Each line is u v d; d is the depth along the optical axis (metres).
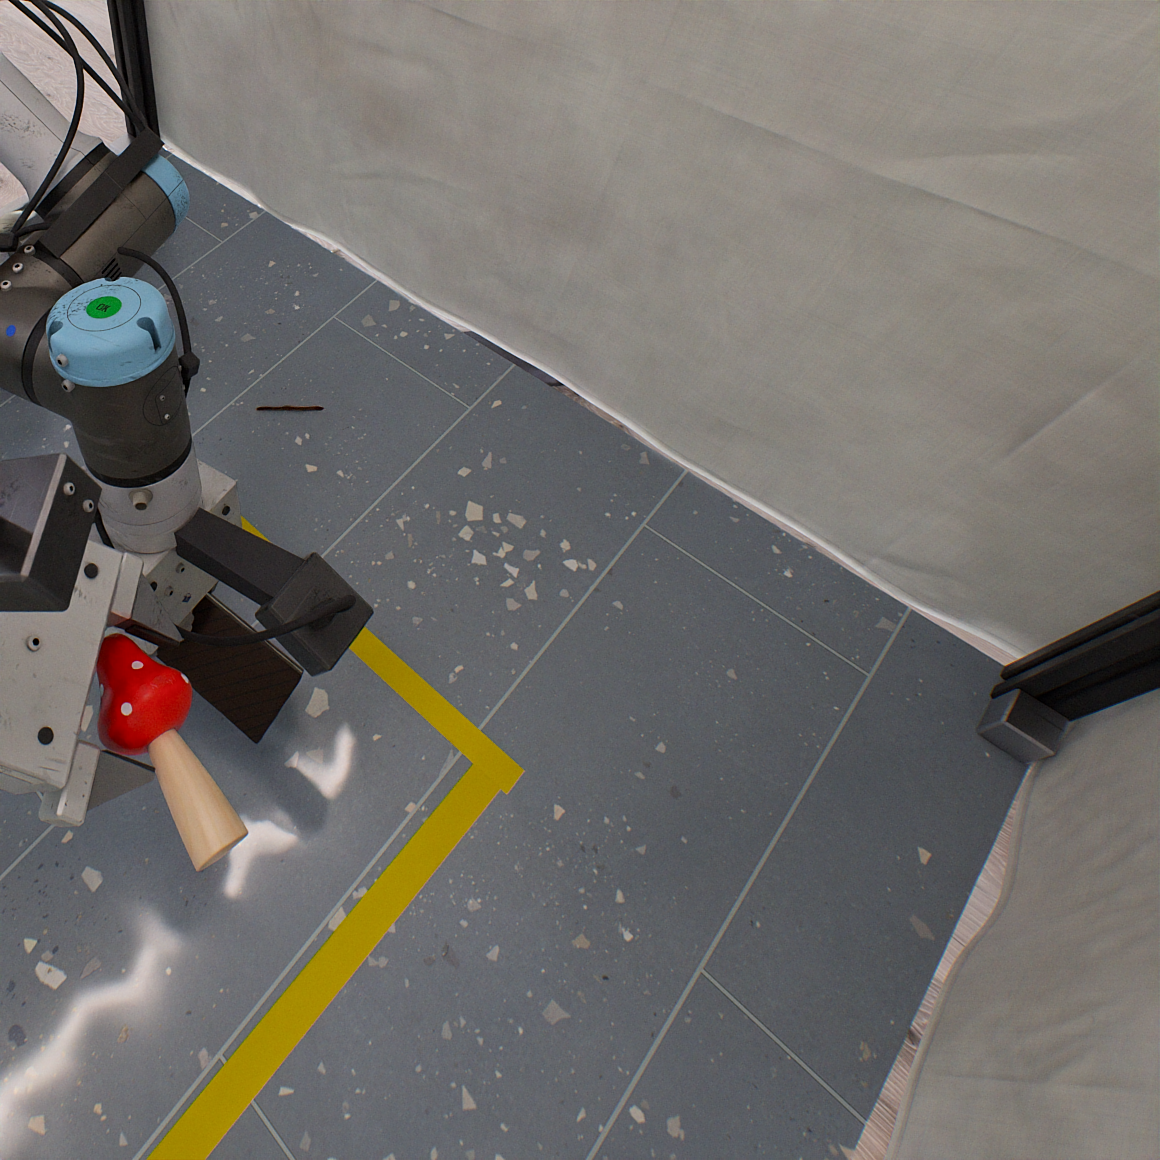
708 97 0.507
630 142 0.564
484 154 0.660
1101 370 0.430
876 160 0.454
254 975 0.498
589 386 0.720
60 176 0.493
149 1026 0.488
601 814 0.531
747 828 0.518
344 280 0.855
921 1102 0.422
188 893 0.528
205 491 0.500
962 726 0.541
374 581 0.646
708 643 0.590
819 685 0.566
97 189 0.491
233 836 0.329
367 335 0.805
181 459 0.442
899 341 0.501
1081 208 0.402
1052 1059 0.368
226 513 0.503
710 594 0.612
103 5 2.755
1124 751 0.458
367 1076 0.463
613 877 0.510
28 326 0.432
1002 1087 0.383
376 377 0.771
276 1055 0.473
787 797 0.526
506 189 0.666
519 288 0.717
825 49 0.445
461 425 0.728
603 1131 0.440
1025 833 0.491
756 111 0.490
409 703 0.586
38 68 2.545
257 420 0.755
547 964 0.486
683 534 0.644
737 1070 0.449
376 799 0.550
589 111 0.573
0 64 0.498
